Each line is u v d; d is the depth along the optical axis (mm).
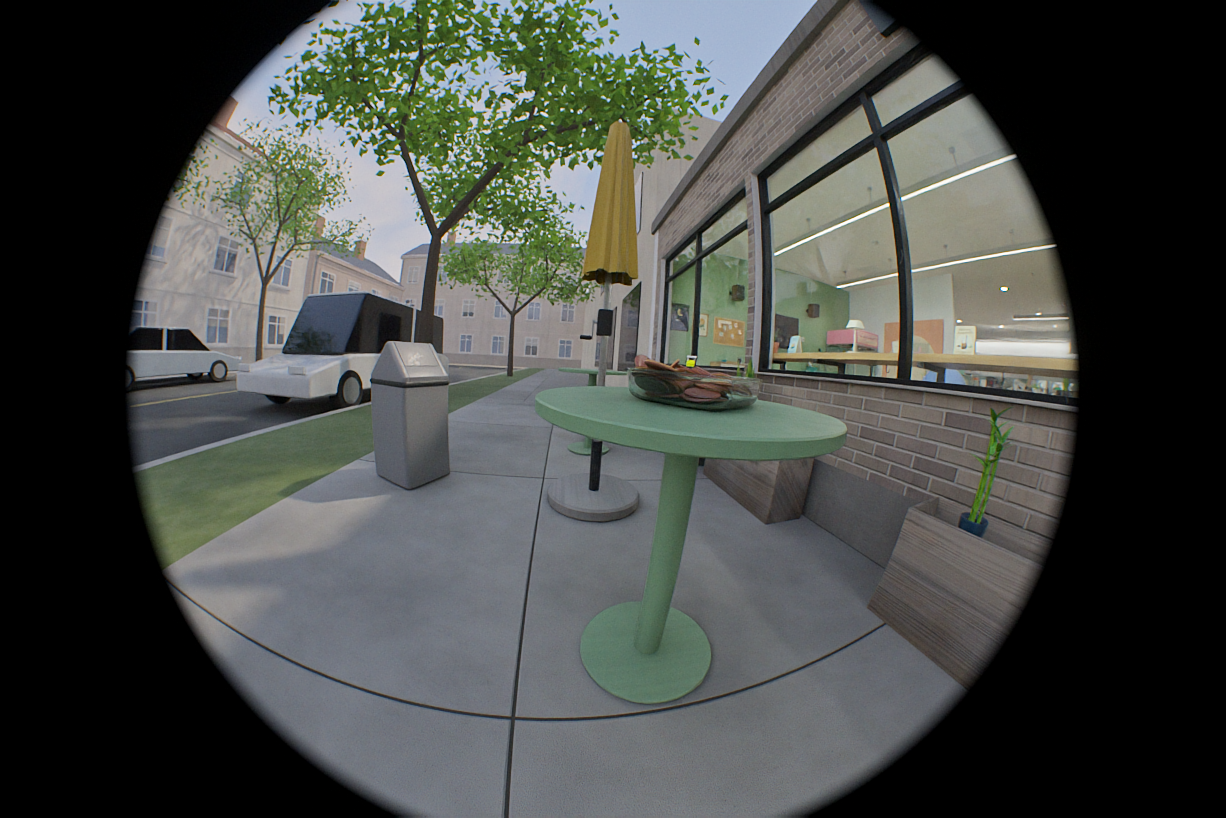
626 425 323
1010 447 423
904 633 477
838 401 1275
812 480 1401
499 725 380
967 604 325
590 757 330
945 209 1673
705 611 790
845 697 369
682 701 470
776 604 780
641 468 2209
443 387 1642
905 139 1192
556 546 1147
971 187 1187
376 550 884
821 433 319
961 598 350
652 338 4783
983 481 428
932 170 1320
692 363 2505
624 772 296
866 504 1020
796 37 943
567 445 2697
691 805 211
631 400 543
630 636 677
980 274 2381
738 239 4066
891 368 4212
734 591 876
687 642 647
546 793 241
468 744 317
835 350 5256
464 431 2830
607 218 1371
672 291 4732
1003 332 3889
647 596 608
